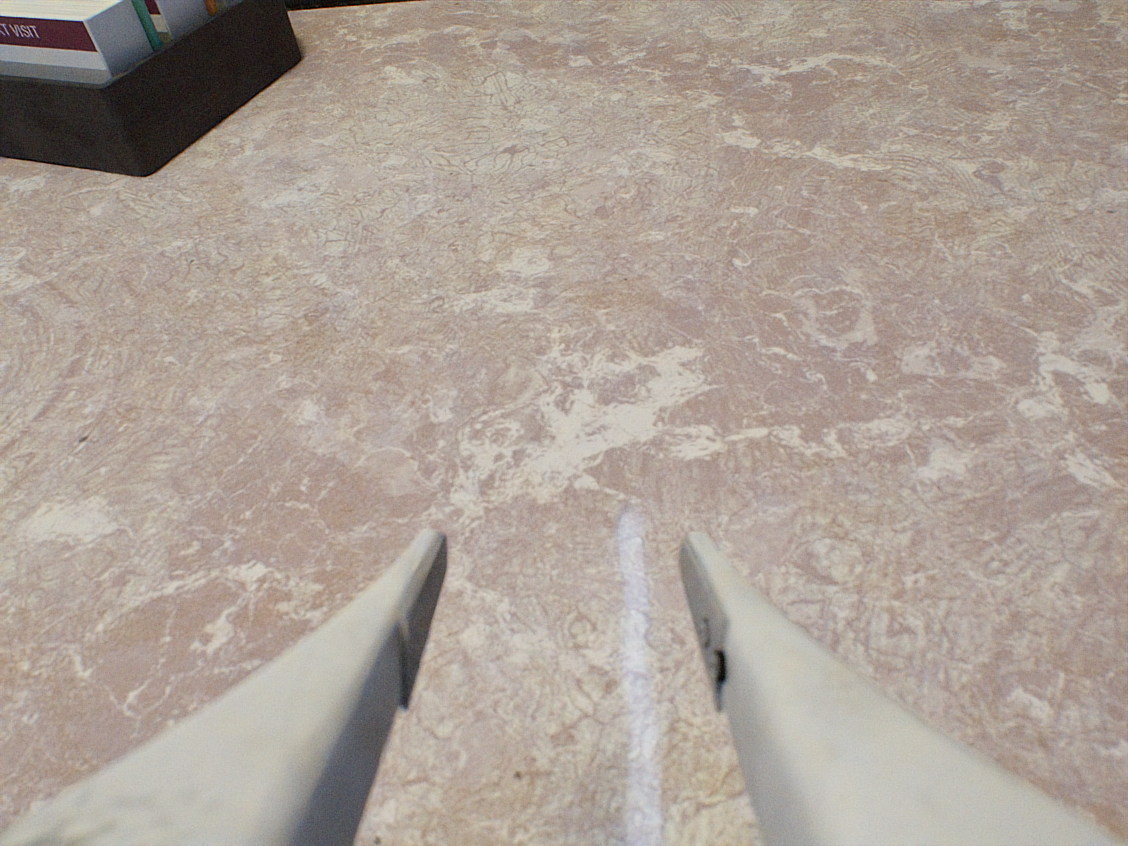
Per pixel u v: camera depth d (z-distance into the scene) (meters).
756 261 0.350
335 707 0.084
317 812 0.073
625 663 0.230
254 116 0.490
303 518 0.276
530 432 0.294
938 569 0.241
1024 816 0.066
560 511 0.269
